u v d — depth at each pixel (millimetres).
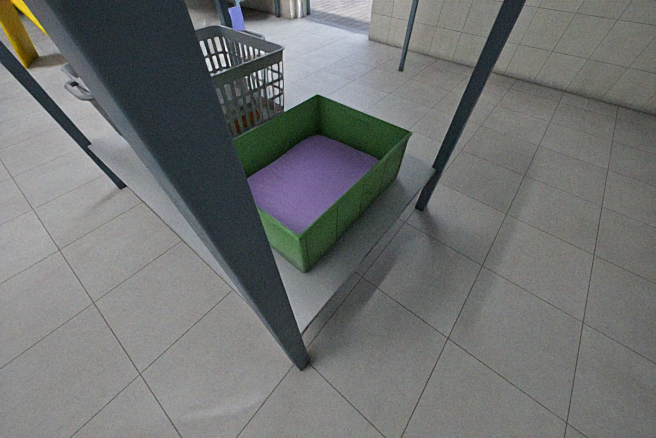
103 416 605
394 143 758
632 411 620
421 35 2031
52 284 811
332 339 716
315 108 861
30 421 598
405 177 827
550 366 679
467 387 648
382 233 685
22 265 853
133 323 739
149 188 785
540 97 1642
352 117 795
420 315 760
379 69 1900
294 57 2034
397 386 648
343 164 759
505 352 699
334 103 810
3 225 957
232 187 140
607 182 1138
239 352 693
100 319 745
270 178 721
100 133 1342
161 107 92
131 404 619
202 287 810
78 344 702
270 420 603
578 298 798
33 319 743
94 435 583
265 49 917
